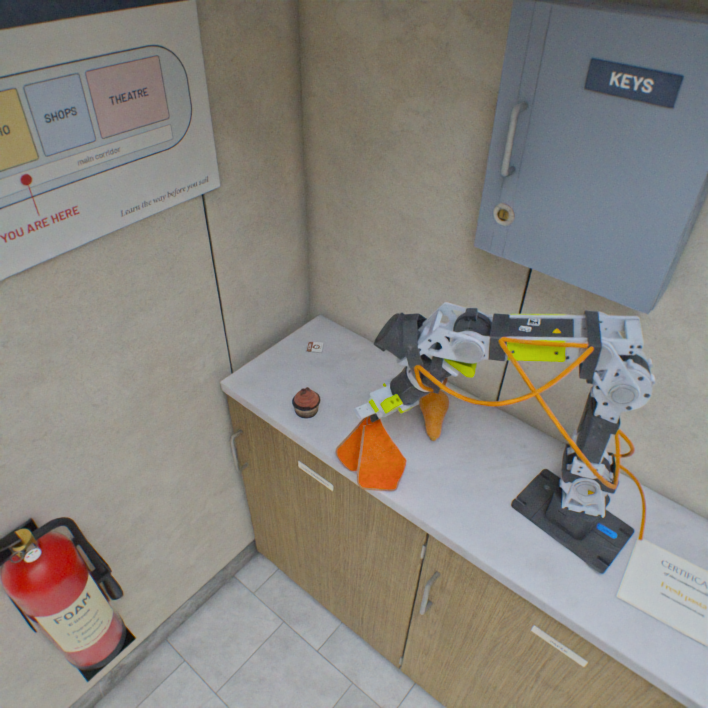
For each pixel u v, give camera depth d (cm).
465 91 95.3
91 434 115.2
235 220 121.6
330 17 105.3
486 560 99.3
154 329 116.9
